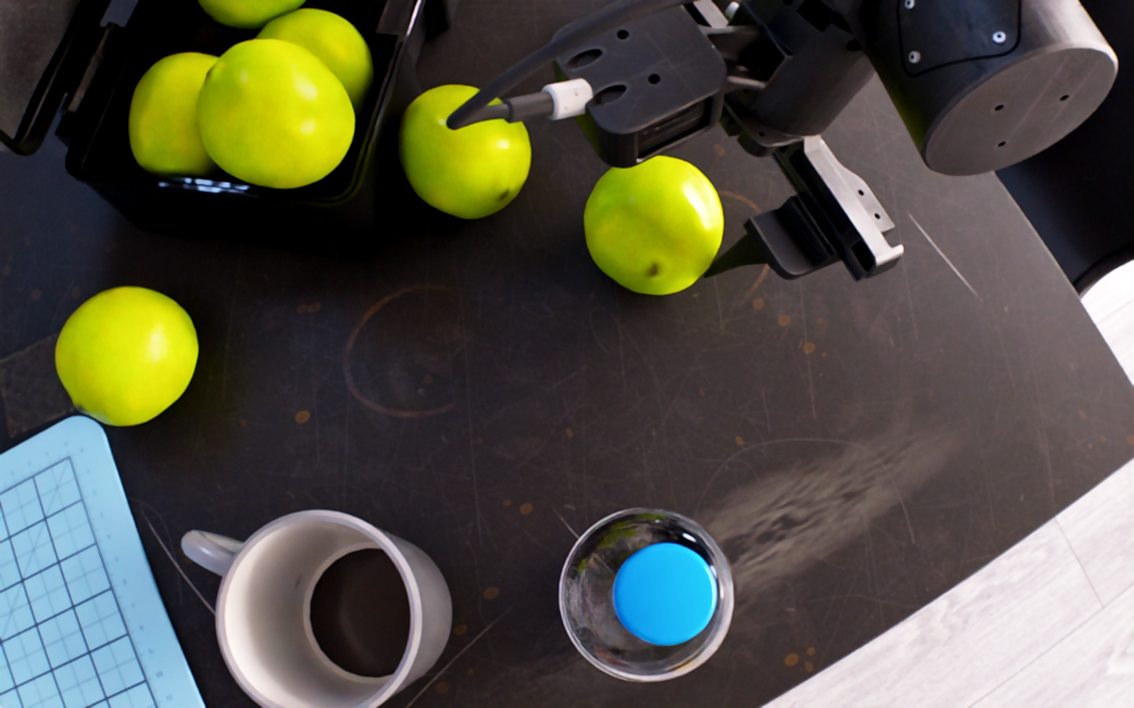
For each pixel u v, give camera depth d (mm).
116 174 359
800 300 410
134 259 420
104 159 388
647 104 239
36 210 431
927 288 412
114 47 382
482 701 354
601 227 364
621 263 366
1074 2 181
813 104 277
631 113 238
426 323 407
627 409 394
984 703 1023
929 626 1057
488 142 367
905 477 383
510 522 378
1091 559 1079
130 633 357
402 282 414
